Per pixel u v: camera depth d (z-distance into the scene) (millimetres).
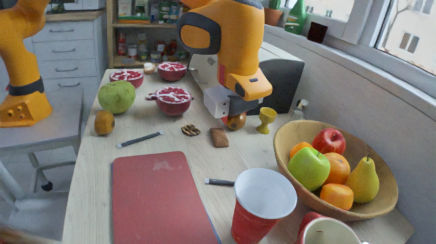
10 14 374
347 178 363
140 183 331
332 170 359
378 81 436
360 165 329
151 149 419
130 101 485
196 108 599
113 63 1529
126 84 480
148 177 346
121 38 1622
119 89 455
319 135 431
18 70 466
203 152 444
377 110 445
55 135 542
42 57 1106
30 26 456
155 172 359
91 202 282
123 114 504
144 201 303
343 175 354
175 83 724
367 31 545
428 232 314
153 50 1908
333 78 566
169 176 358
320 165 325
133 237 249
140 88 644
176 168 378
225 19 342
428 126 331
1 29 351
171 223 282
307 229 192
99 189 307
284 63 557
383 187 352
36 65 528
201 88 693
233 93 441
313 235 219
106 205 286
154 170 362
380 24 517
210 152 448
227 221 312
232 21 337
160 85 689
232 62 388
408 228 331
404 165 383
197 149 448
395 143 404
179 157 405
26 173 984
